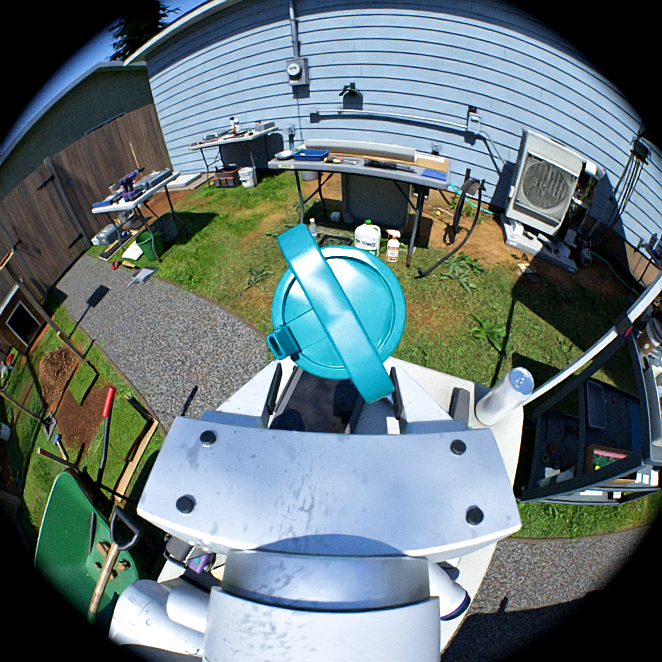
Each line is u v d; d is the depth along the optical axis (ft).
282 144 9.790
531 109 4.469
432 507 0.211
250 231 7.656
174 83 7.525
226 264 6.733
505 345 4.728
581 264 6.304
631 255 5.386
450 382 1.817
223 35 5.176
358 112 7.565
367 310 0.551
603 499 1.886
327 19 4.321
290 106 8.110
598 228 5.976
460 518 0.195
